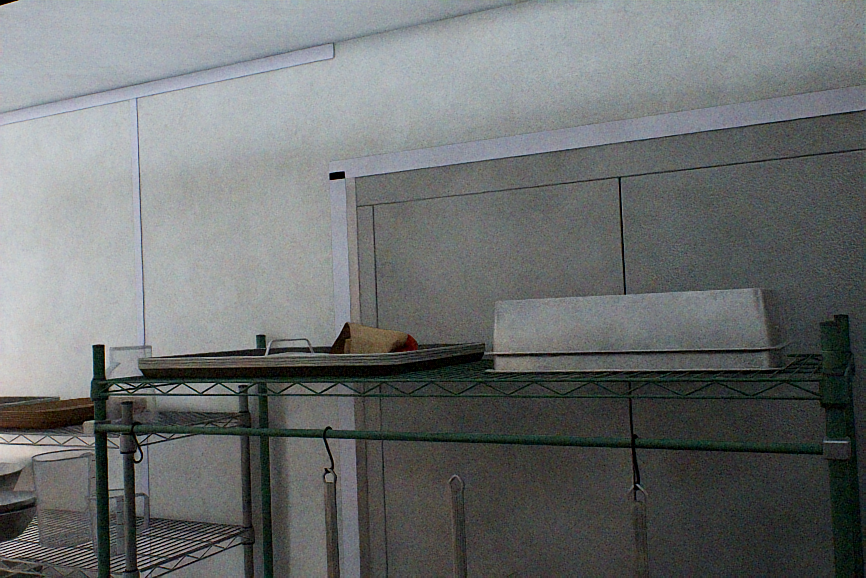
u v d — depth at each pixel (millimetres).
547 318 1564
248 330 2443
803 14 1793
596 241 1986
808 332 1782
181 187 2561
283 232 2390
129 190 2656
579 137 2004
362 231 2275
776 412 1808
